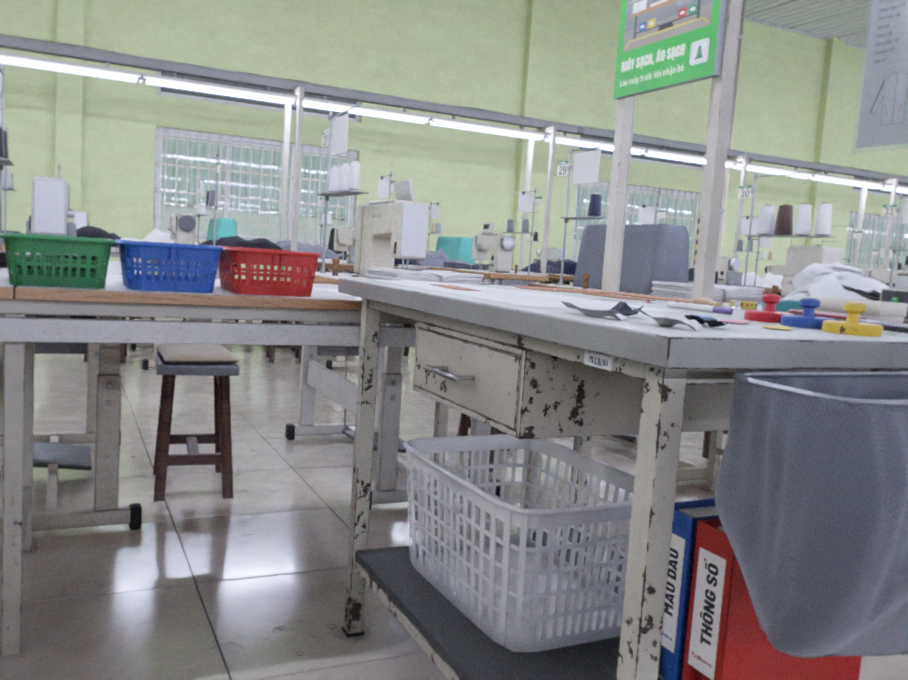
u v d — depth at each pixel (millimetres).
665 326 942
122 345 5421
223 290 1855
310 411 3632
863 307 1027
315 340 1804
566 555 1856
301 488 2900
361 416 1768
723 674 1095
